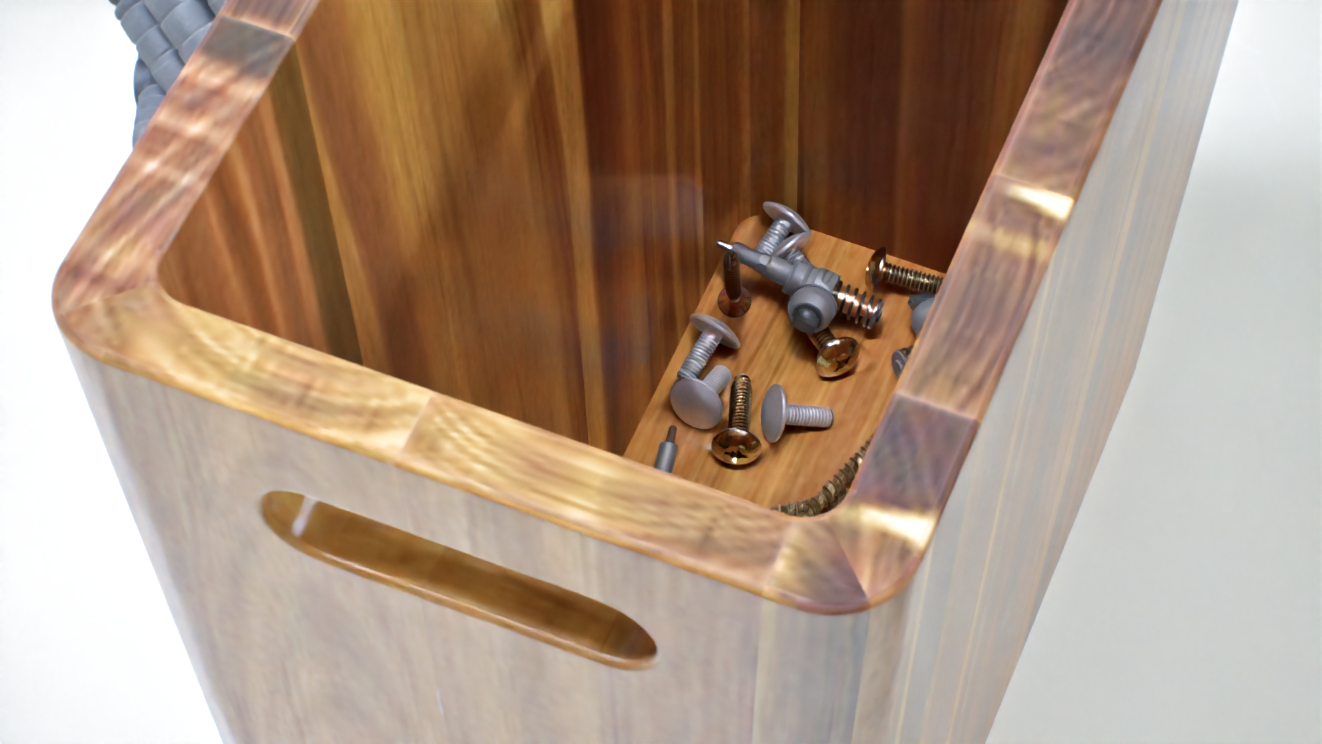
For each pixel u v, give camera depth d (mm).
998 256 575
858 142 914
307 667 644
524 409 809
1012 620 811
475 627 596
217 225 597
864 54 885
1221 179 984
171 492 600
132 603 906
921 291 936
